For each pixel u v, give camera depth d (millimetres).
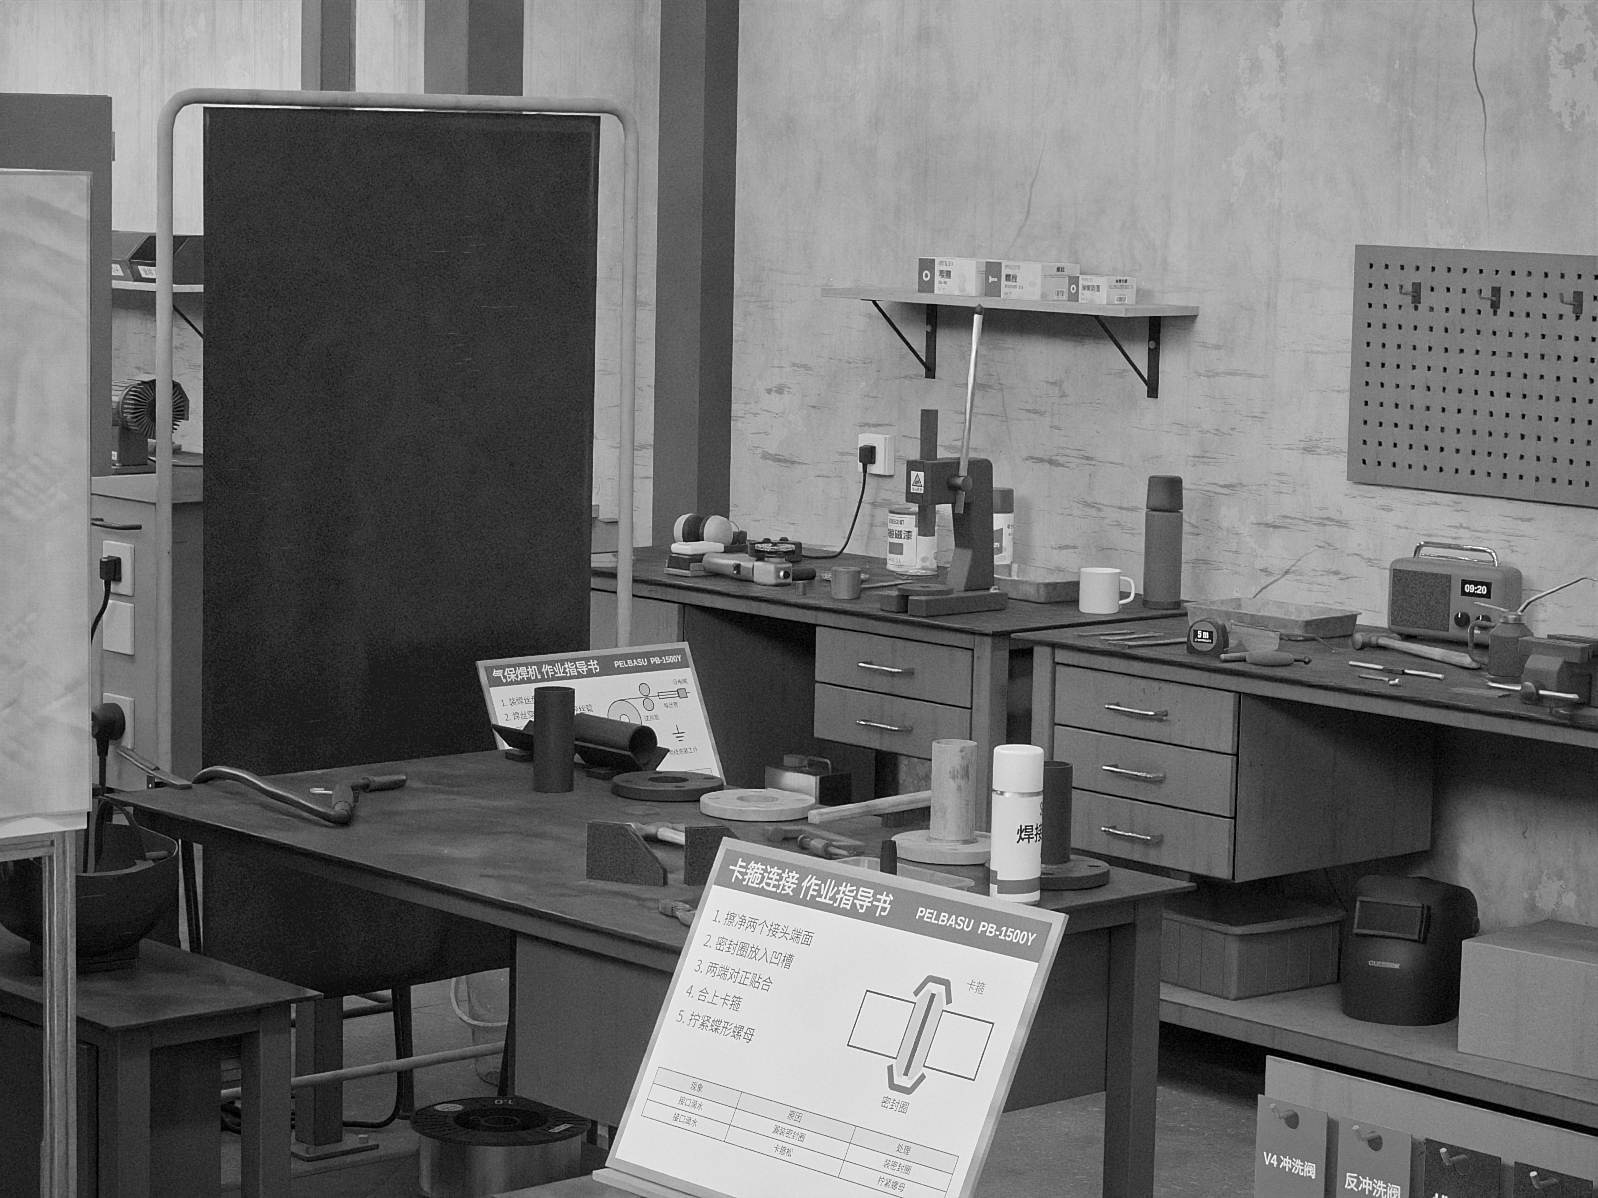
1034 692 7285
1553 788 7220
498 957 6434
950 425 8366
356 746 6176
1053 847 5037
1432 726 7298
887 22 8432
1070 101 8037
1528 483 7191
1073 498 8104
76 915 5132
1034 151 8124
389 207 6116
